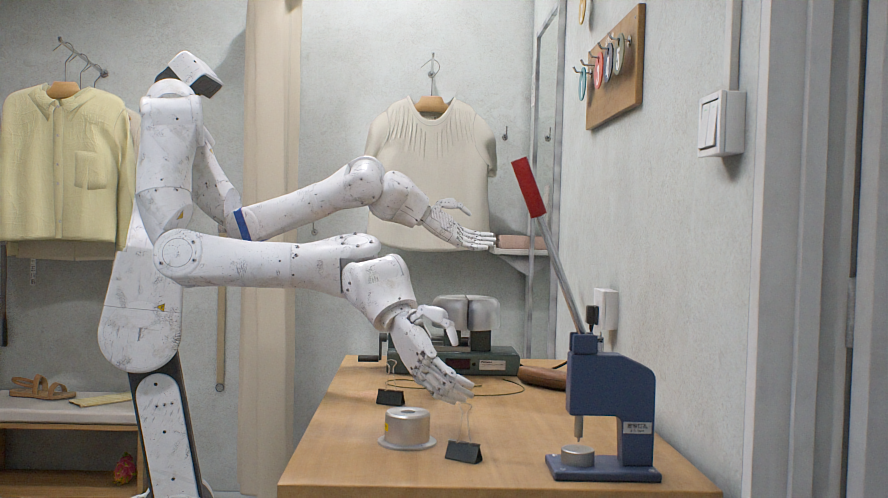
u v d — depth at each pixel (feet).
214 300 10.702
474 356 6.211
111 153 9.407
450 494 3.586
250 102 9.396
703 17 4.248
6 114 9.274
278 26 9.135
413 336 4.176
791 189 3.463
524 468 3.884
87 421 9.531
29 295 10.624
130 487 9.975
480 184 10.074
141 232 5.337
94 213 9.286
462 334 10.820
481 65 10.705
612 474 3.707
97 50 10.543
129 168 9.316
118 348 5.268
